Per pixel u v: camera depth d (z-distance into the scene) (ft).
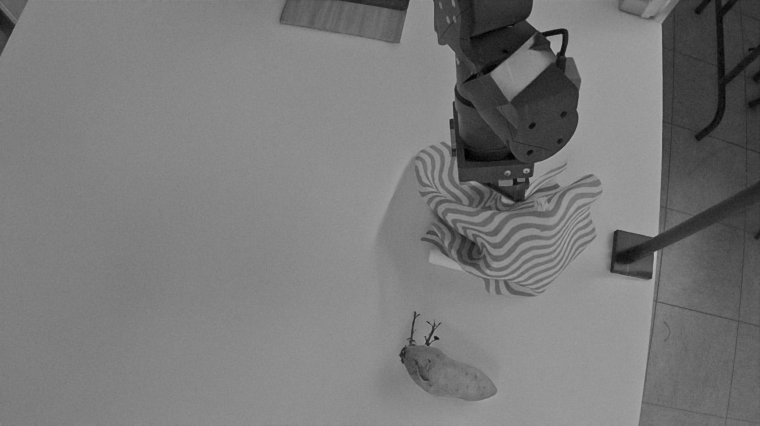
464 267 2.237
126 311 2.282
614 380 2.258
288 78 2.589
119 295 2.299
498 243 2.066
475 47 1.375
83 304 2.283
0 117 2.512
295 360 2.253
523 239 2.012
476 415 2.212
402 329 2.298
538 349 2.288
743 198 1.548
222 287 2.323
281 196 2.435
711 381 4.866
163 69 2.592
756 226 5.295
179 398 2.195
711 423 4.758
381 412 2.207
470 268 2.209
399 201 2.443
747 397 4.825
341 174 2.469
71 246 2.349
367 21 2.653
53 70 2.586
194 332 2.269
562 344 2.295
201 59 2.610
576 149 2.532
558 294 2.351
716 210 1.697
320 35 2.657
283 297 2.319
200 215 2.403
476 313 2.322
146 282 2.318
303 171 2.468
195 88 2.567
